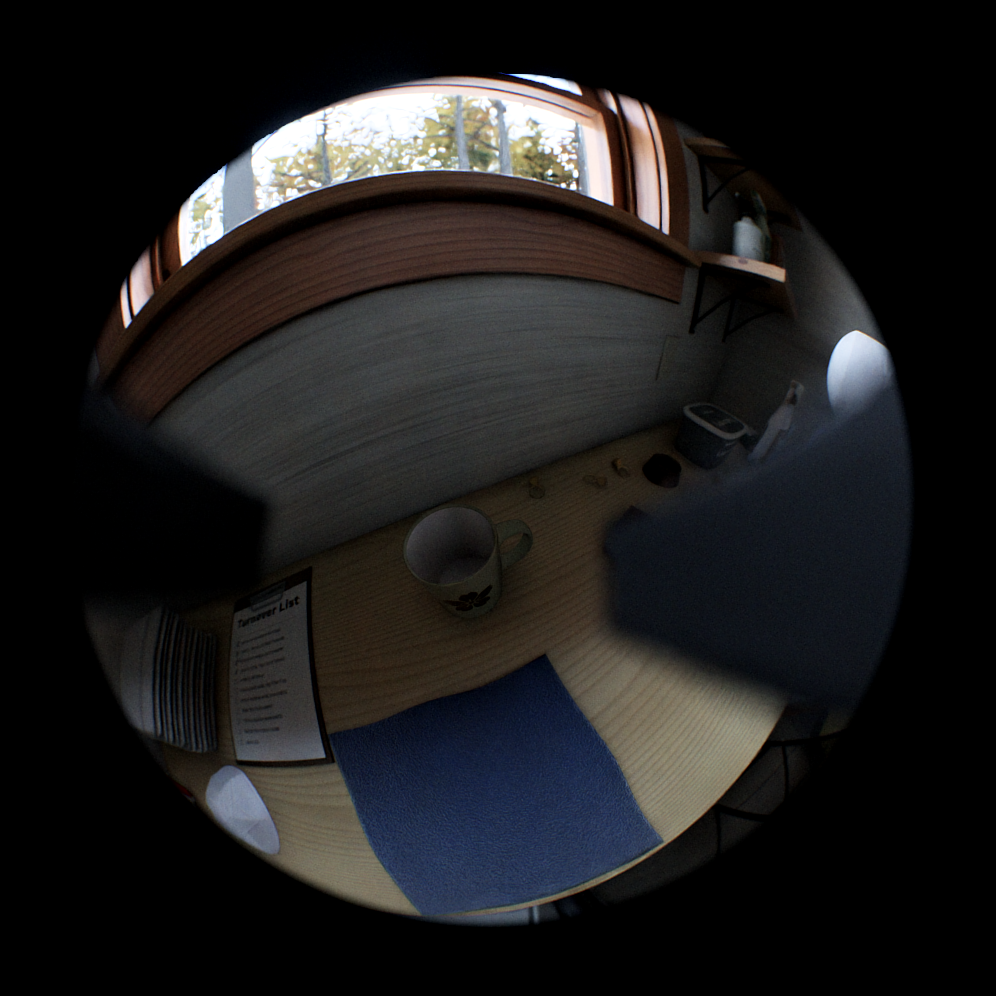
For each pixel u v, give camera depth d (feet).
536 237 0.547
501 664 0.739
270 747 0.387
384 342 0.696
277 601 0.925
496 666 0.735
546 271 0.663
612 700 0.585
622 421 1.610
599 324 0.968
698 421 1.218
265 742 0.395
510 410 1.148
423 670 0.735
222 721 0.376
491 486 1.434
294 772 0.345
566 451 1.563
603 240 0.592
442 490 1.322
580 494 1.312
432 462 1.163
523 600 0.914
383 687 0.682
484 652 0.777
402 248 0.456
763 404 1.446
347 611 0.915
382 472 1.068
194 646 0.508
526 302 0.784
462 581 0.594
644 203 0.502
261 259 0.262
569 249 0.608
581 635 0.779
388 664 0.750
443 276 0.584
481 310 0.751
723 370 1.762
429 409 0.965
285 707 0.547
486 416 1.115
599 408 1.408
